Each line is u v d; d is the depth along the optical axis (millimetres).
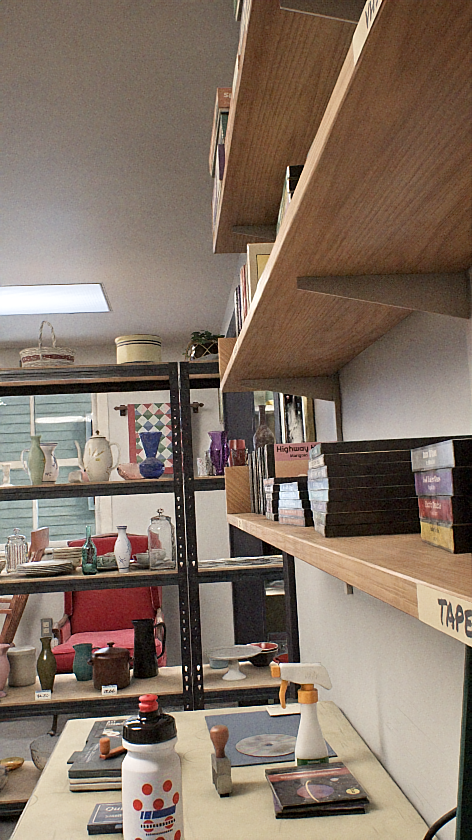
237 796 1140
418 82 418
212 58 1852
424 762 1054
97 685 3142
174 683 3200
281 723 1477
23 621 4975
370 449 666
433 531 509
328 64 954
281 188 1337
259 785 1178
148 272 3581
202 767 1269
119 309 4249
